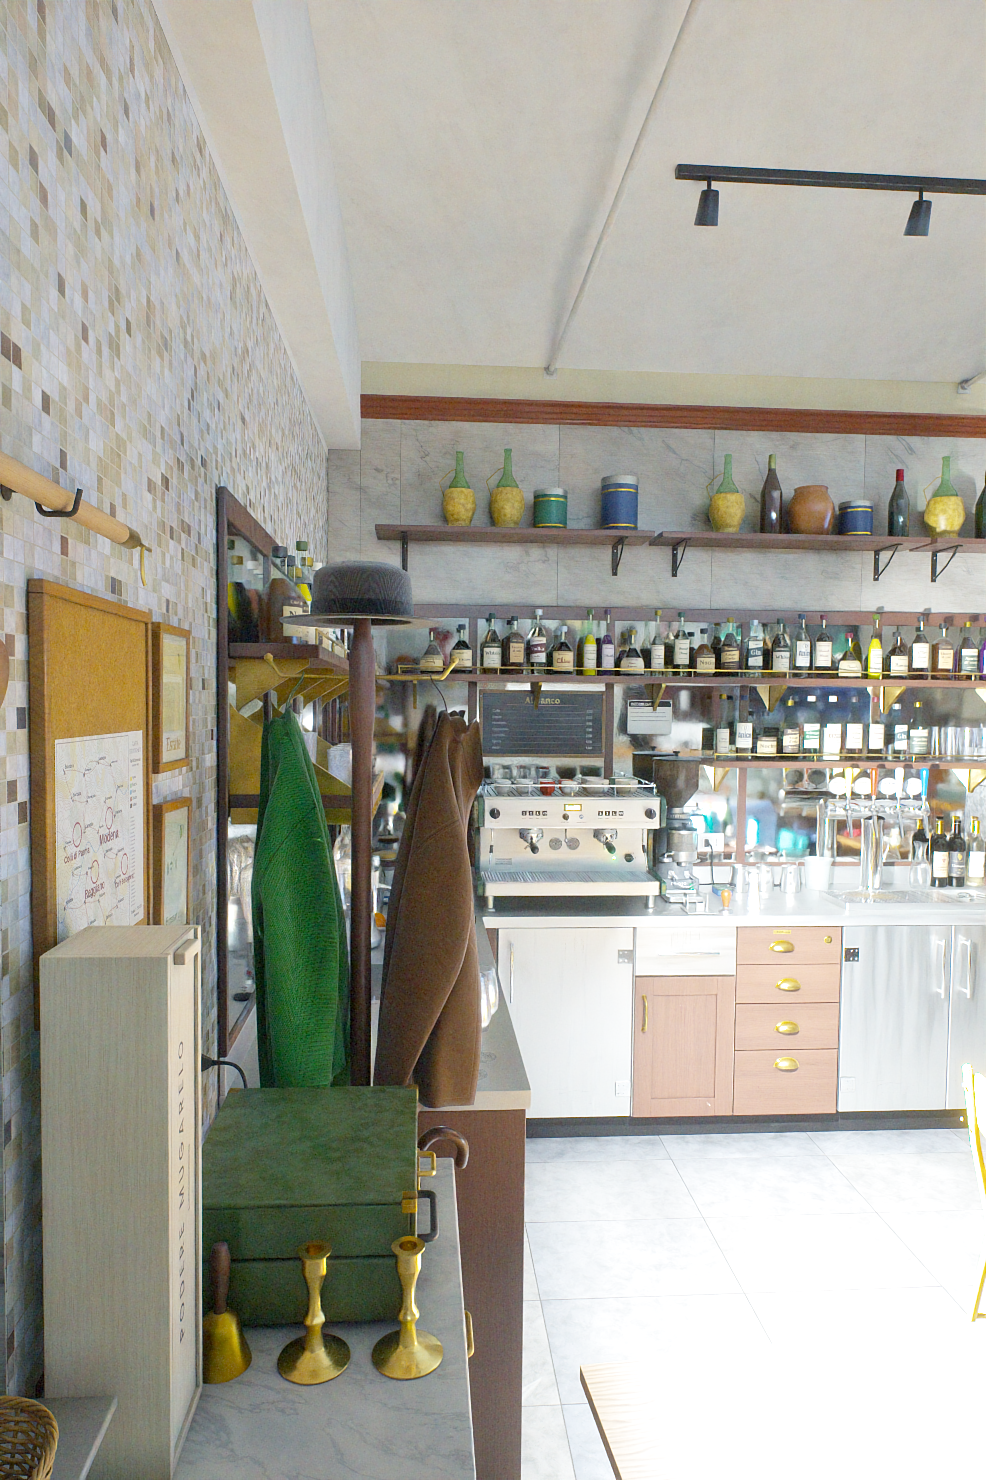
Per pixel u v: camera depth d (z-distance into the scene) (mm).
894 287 3529
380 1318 1213
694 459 4161
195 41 1544
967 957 3708
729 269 3406
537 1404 2288
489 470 4100
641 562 4167
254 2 1477
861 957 3677
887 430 4195
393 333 3847
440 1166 1642
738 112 2502
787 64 2312
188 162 1630
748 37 2220
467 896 1718
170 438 1527
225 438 1952
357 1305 1210
